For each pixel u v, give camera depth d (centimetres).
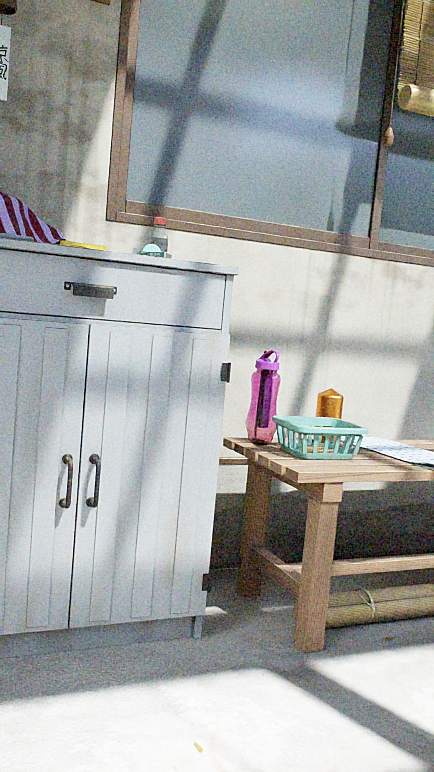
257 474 180.6
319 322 206.6
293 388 205.9
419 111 195.7
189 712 128.6
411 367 222.4
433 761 120.3
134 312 142.4
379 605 171.8
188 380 147.6
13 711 123.9
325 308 206.8
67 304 136.8
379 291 213.7
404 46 194.8
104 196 176.4
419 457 174.9
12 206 153.0
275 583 196.3
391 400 220.9
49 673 137.7
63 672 138.6
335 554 219.0
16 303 132.9
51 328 134.3
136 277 141.6
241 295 195.3
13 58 163.7
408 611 175.6
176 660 147.5
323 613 156.4
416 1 195.7
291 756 118.2
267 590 190.6
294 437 162.8
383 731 128.0
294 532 211.7
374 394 218.0
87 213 175.3
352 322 211.3
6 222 149.7
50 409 136.2
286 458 161.2
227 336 149.9
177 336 145.3
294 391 206.2
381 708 135.9
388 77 208.5
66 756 112.9
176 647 153.3
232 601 181.1
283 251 198.8
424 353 223.8
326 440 161.5
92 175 174.6
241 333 196.8
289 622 171.4
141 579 148.7
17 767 109.1
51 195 171.2
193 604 155.0
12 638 142.2
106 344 139.4
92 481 142.0
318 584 154.8
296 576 164.1
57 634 146.0
